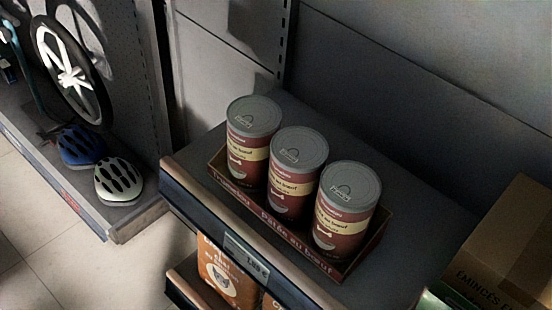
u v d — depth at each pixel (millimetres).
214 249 1156
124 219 2067
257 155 893
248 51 1452
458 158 973
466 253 728
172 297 1365
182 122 1994
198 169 1016
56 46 2269
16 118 2405
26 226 2173
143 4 1485
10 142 2385
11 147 2473
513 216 772
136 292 1997
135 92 1901
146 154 2190
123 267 2068
